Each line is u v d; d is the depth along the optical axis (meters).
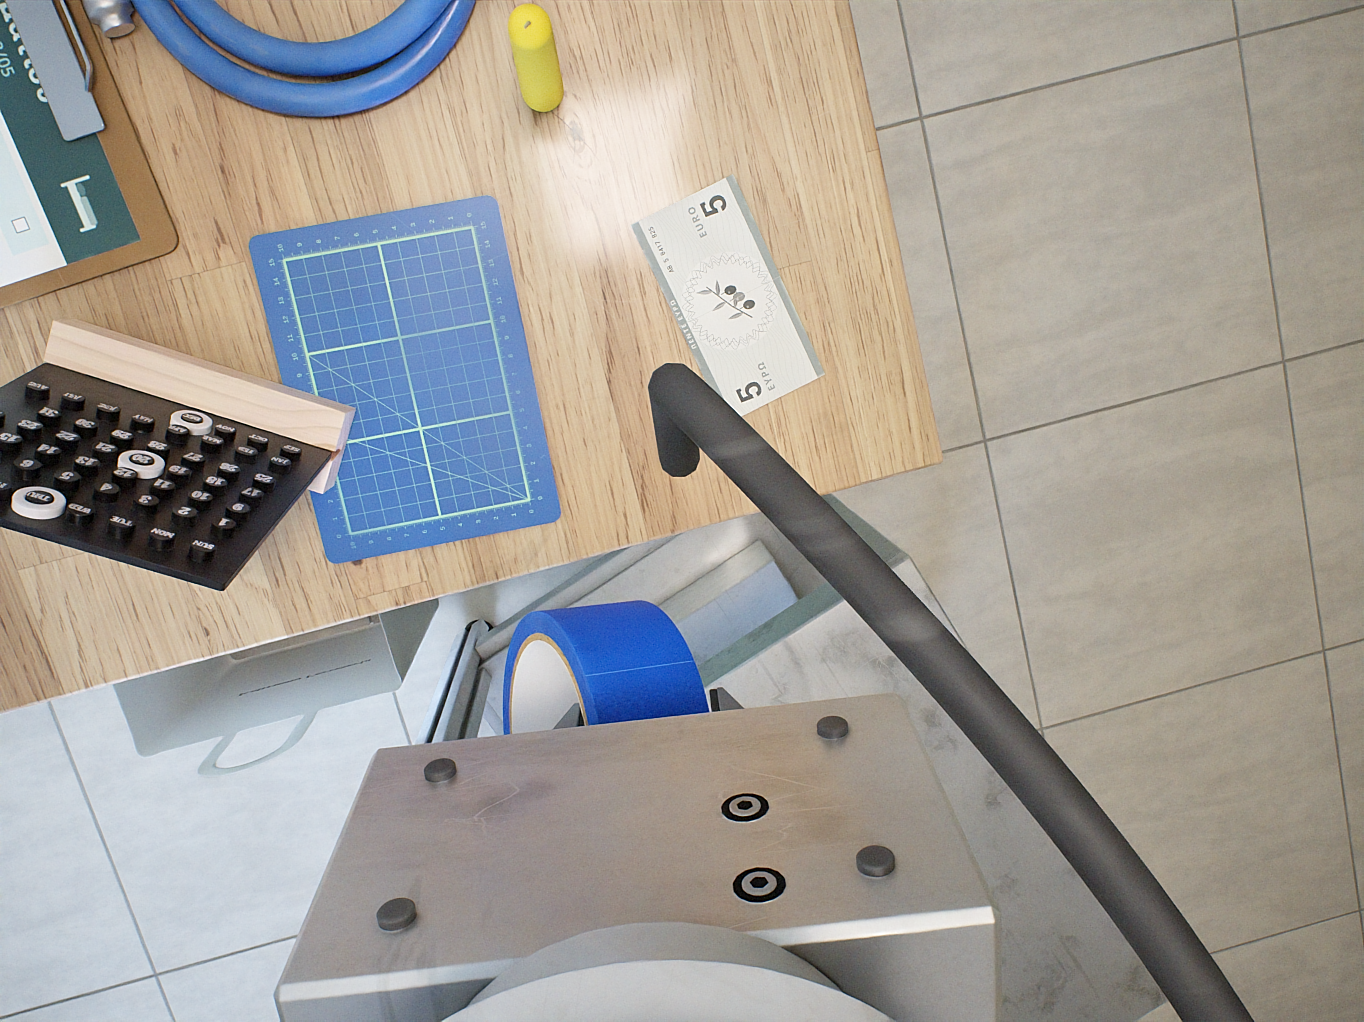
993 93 1.350
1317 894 1.597
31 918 1.430
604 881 0.181
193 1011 1.474
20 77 0.566
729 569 1.230
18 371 0.596
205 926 1.454
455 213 0.599
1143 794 1.542
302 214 0.595
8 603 0.618
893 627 0.083
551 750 0.220
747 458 0.087
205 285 0.597
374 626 1.395
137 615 0.626
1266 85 1.378
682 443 0.109
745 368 0.630
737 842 0.187
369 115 0.589
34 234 0.581
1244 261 1.416
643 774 0.209
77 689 0.630
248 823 1.433
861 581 0.084
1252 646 1.516
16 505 0.452
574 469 0.633
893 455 0.648
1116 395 1.434
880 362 0.638
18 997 1.448
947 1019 0.171
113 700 1.388
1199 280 1.416
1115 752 1.527
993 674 1.489
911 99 1.342
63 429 0.521
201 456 0.531
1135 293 1.411
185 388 0.580
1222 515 1.477
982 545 1.455
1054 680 1.499
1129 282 1.408
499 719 1.292
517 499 0.631
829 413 0.640
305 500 0.623
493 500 0.630
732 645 0.796
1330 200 1.412
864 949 0.166
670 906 0.173
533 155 0.600
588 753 0.218
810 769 0.205
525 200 0.604
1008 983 0.811
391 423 0.617
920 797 0.194
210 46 0.568
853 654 0.753
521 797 0.206
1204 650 1.511
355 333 0.606
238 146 0.586
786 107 0.607
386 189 0.596
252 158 0.587
